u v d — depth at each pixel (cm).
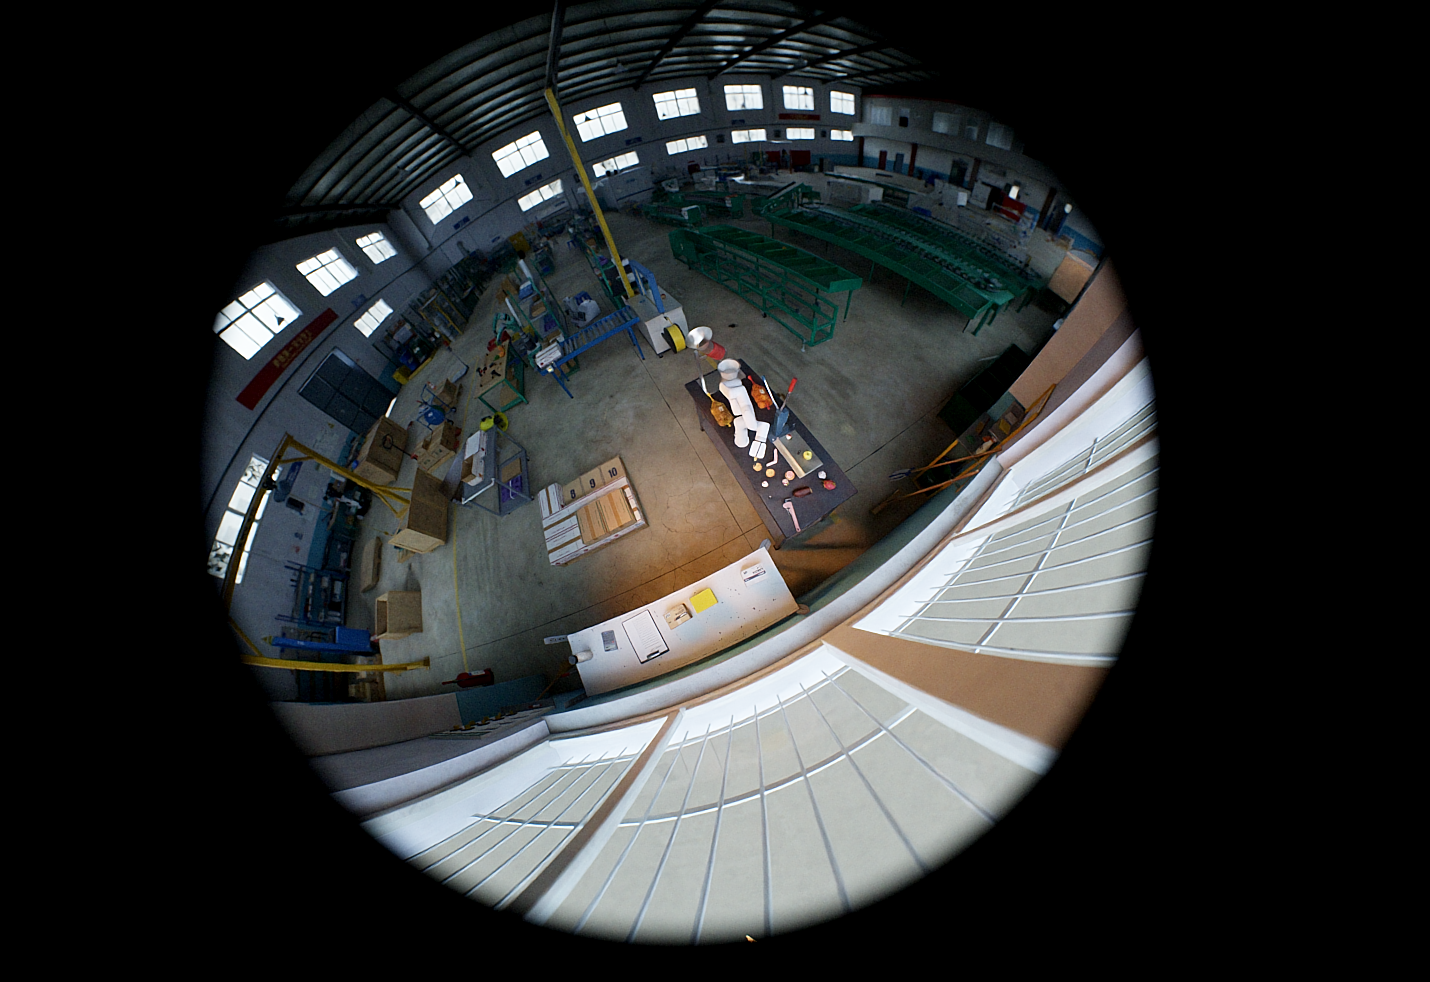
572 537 279.3
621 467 322.9
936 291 284.5
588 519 271.2
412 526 294.8
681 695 107.8
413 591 310.7
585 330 398.4
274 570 210.0
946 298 274.3
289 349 333.0
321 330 462.8
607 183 1188.0
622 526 263.5
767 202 631.6
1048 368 92.6
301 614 237.7
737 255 435.3
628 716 106.1
